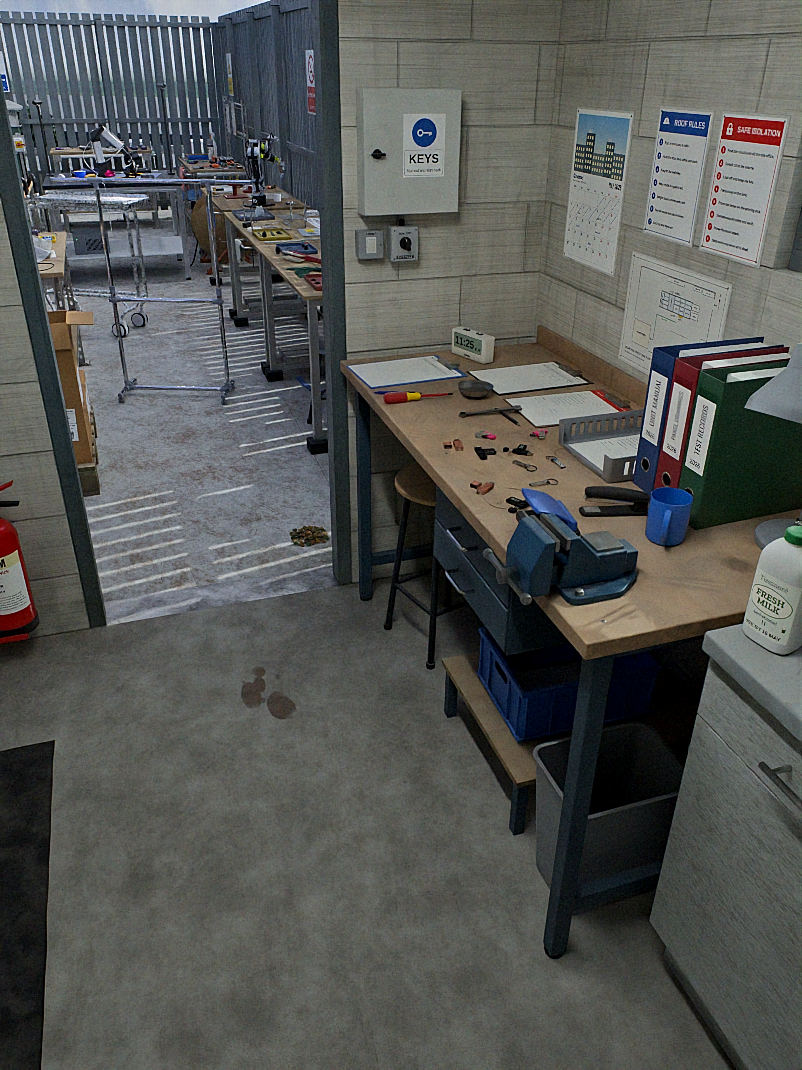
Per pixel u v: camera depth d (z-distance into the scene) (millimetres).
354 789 2307
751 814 1407
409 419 2276
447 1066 1672
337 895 2013
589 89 2426
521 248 2810
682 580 1576
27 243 2337
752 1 1799
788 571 1300
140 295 6018
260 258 5033
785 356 1785
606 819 1799
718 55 1918
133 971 1840
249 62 7925
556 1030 1736
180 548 3442
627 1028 1741
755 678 1317
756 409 1374
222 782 2325
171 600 3098
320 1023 1744
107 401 4917
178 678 2715
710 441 1658
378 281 2705
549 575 1476
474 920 1958
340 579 3196
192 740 2468
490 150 2627
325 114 2429
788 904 1351
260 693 2654
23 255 2347
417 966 1857
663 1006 1783
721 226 1986
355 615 3034
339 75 2396
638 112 2227
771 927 1401
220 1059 1680
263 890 2023
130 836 2160
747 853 1433
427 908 1984
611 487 1788
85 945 1893
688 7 1988
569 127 2557
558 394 2448
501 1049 1702
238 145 9375
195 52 9915
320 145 2499
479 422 2262
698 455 1699
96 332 6162
